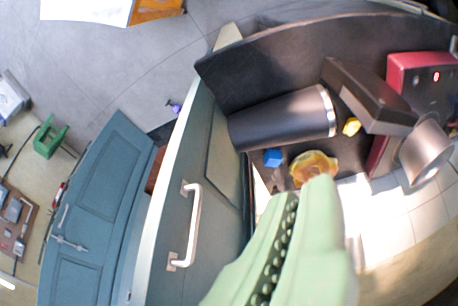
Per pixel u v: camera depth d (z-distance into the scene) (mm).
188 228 289
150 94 1199
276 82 235
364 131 275
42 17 175
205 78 244
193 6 671
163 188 271
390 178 320
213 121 552
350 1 250
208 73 237
